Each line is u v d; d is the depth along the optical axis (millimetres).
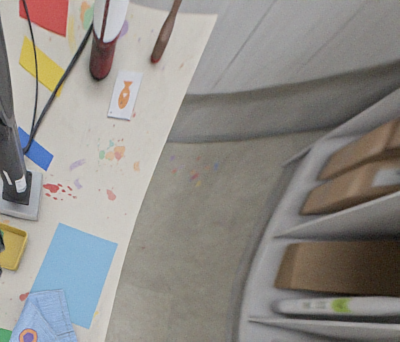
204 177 1081
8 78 219
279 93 1009
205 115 1043
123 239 338
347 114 1085
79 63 391
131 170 366
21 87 380
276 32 873
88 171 363
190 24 402
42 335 269
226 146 1108
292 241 926
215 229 1027
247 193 1062
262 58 906
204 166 1092
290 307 828
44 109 369
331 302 775
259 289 882
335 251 881
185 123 1064
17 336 264
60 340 264
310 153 1010
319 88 1012
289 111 1054
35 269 316
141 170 366
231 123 1068
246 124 1074
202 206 1052
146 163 368
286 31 873
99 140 374
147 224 1029
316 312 793
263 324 851
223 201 1056
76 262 322
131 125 379
